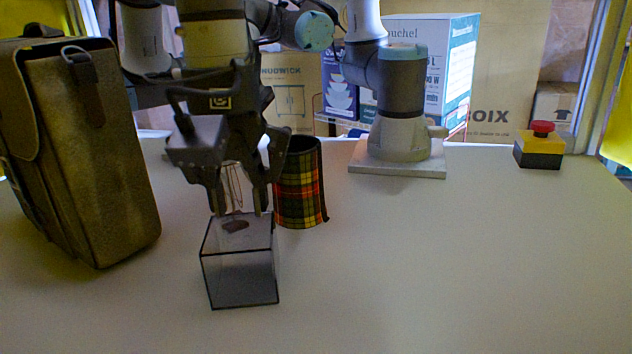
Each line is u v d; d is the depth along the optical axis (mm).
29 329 394
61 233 464
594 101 685
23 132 395
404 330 369
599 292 399
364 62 722
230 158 396
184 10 325
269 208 601
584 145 722
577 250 464
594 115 695
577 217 530
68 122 389
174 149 295
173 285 447
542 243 481
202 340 371
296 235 528
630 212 533
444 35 1223
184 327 387
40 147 400
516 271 436
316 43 577
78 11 878
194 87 344
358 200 609
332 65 1575
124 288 446
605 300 388
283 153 387
